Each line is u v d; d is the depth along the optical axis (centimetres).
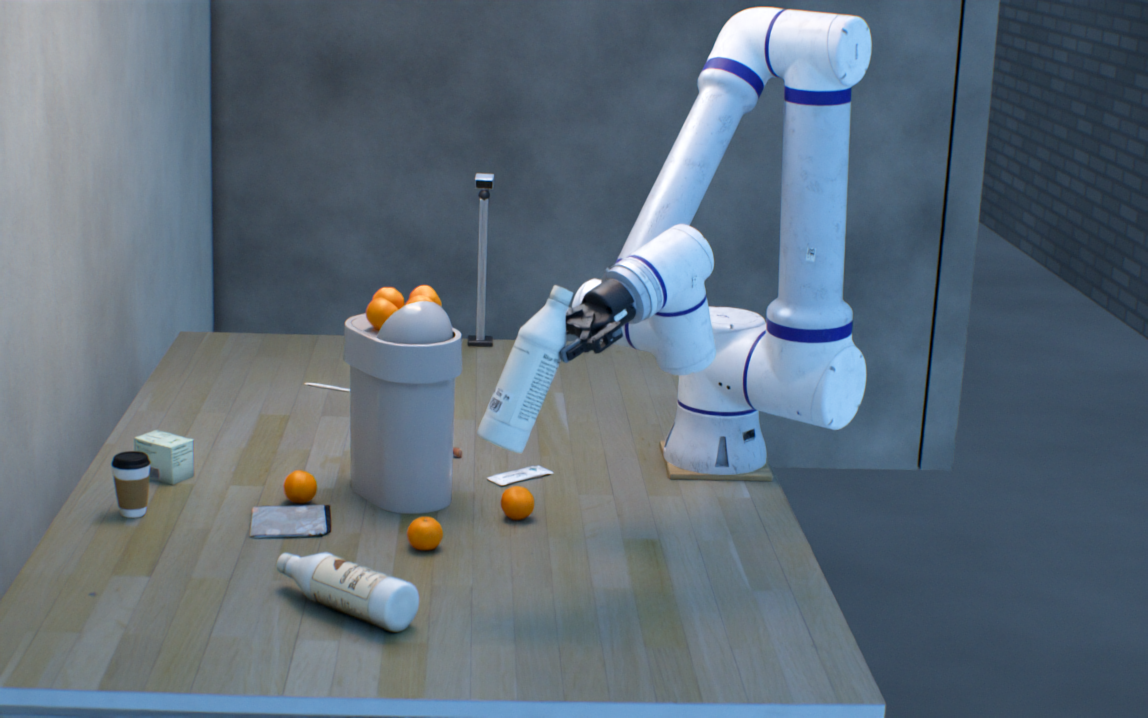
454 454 326.9
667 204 286.8
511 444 253.3
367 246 523.5
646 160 520.5
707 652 247.5
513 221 523.7
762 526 297.9
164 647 241.1
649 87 514.3
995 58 964.0
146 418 342.3
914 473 553.0
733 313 324.0
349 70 508.4
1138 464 570.2
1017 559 483.0
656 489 314.3
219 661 237.7
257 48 505.2
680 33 510.3
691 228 270.5
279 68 507.2
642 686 236.1
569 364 393.8
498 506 302.4
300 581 256.7
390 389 291.4
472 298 529.7
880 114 520.0
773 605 264.8
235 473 313.1
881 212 528.6
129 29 385.1
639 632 253.4
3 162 284.2
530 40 508.7
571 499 307.4
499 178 519.8
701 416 320.0
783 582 273.9
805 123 291.8
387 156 516.2
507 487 312.1
